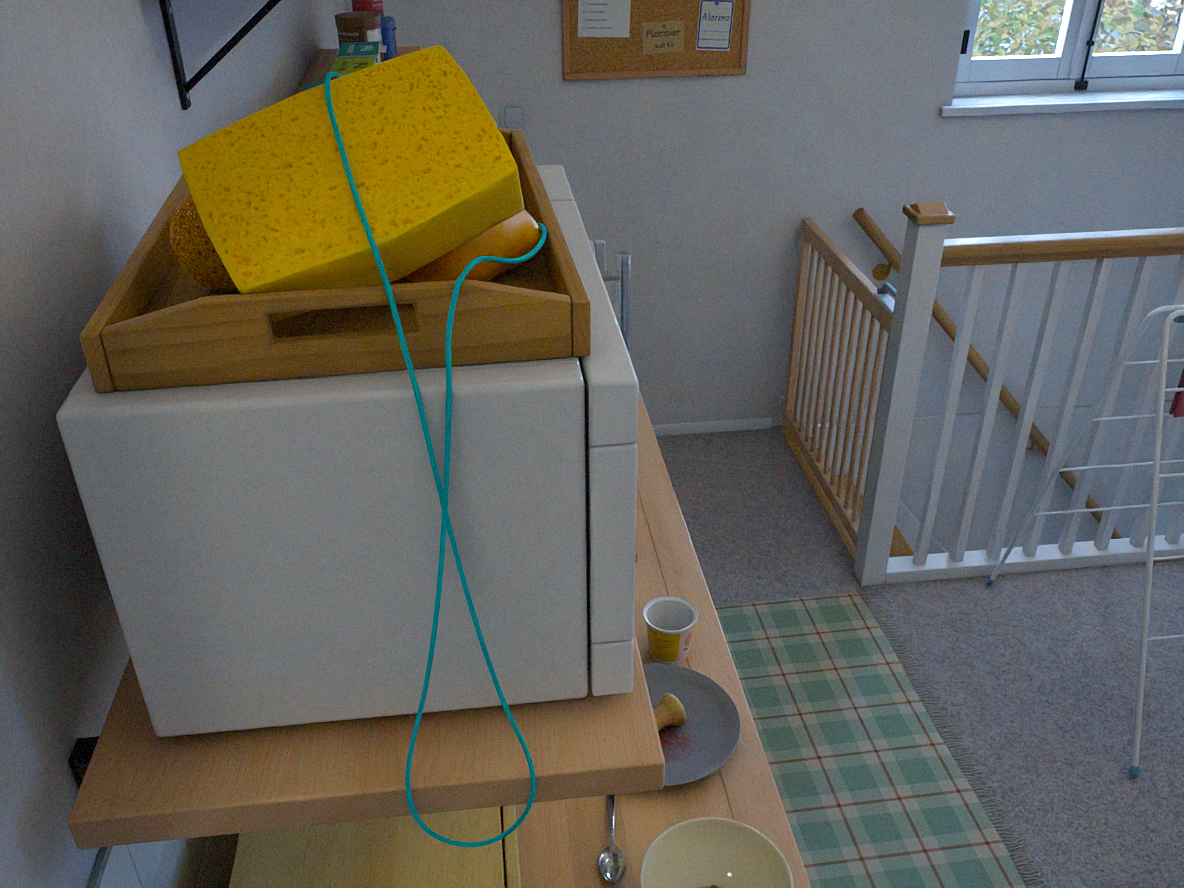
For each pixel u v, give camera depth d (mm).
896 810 2254
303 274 574
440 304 580
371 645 665
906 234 2455
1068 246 2461
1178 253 2517
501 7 2889
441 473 605
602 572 657
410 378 574
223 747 695
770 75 3074
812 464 3355
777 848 1037
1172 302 2602
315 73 2020
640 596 1486
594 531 640
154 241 685
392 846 923
